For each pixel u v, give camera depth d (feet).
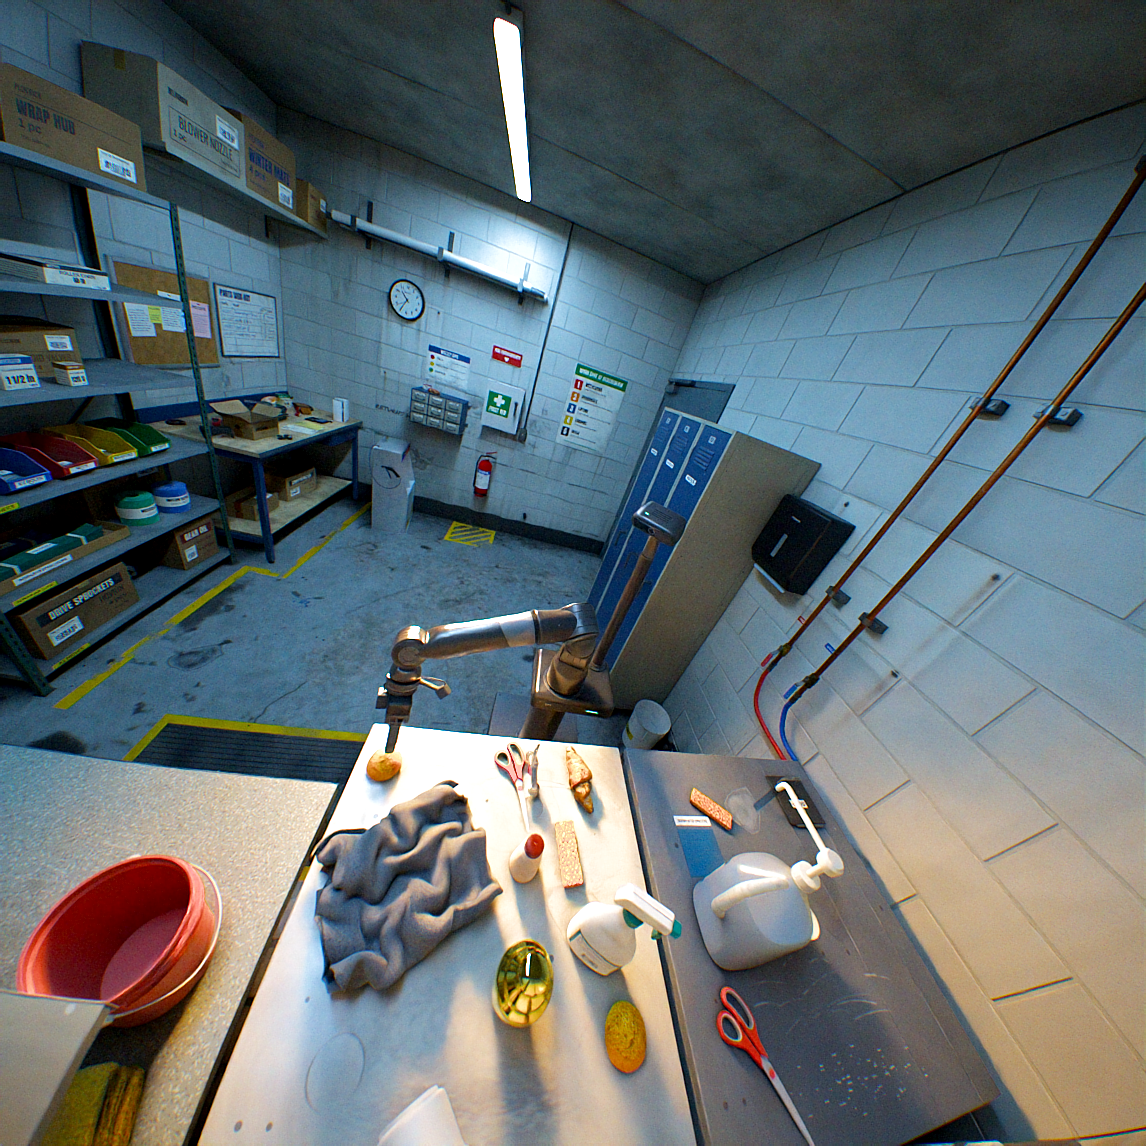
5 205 3.635
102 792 1.991
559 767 2.903
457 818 2.278
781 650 4.409
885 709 3.323
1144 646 1.941
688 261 8.639
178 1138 1.161
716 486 4.717
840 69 3.024
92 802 1.935
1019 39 2.194
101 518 5.393
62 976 1.220
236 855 1.992
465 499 12.512
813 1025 1.933
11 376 3.512
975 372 3.145
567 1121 1.417
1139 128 2.171
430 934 1.701
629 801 2.979
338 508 11.096
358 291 9.058
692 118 4.284
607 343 10.330
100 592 5.031
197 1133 2.029
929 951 2.548
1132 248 2.213
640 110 4.443
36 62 3.348
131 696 4.797
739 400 6.975
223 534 7.565
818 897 2.599
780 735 4.210
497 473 12.123
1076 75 2.226
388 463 9.749
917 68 2.738
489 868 2.099
